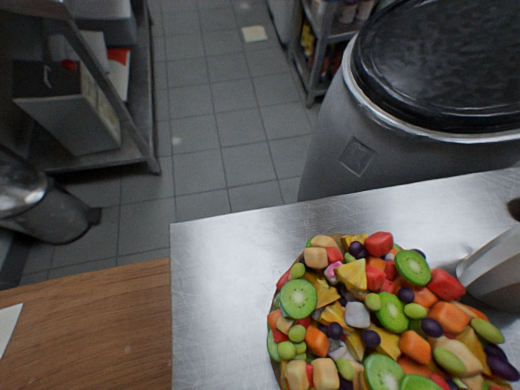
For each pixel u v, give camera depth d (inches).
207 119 72.92
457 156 24.02
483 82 23.50
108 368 21.13
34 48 73.52
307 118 72.36
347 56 27.64
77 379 21.02
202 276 18.57
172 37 89.39
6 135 57.85
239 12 95.05
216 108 74.73
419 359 12.29
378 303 12.91
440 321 13.30
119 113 47.28
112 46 74.59
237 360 16.27
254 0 97.94
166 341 21.74
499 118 21.37
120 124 61.99
